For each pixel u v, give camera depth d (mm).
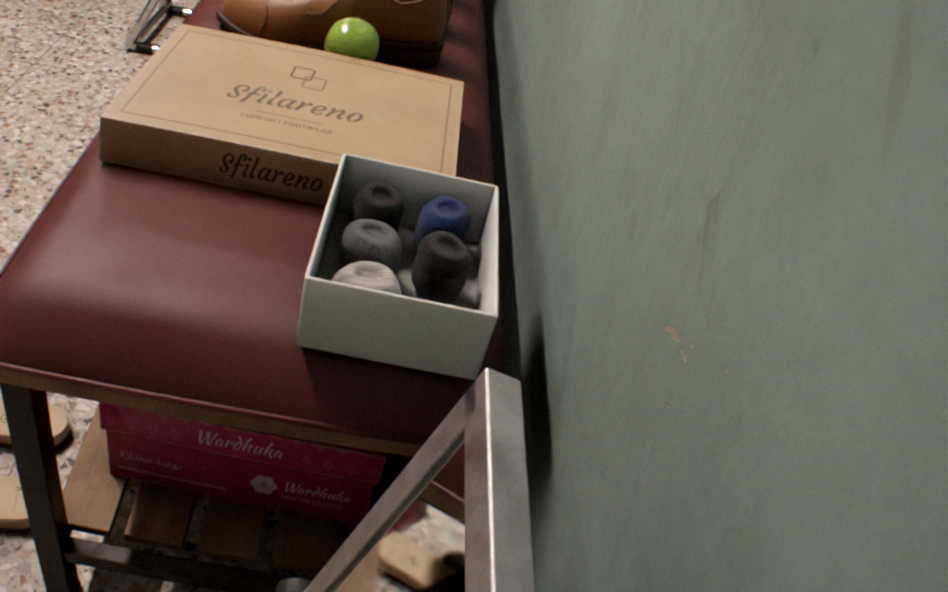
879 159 279
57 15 1880
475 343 575
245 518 834
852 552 253
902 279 256
